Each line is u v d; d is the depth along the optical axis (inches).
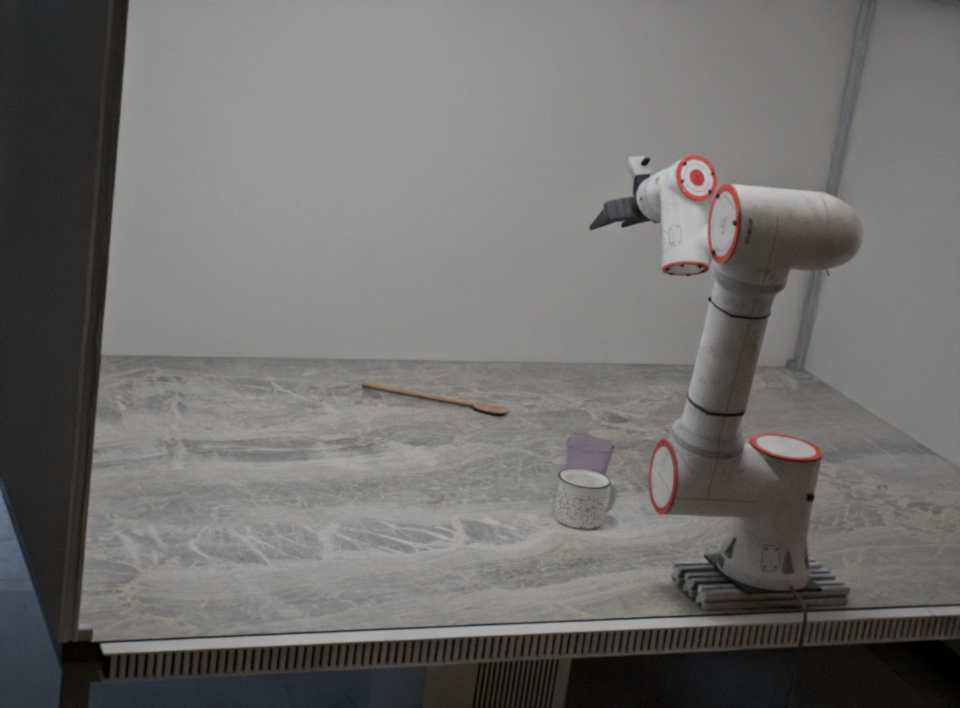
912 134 153.95
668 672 147.89
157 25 138.02
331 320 150.55
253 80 142.01
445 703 126.01
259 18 140.71
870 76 159.75
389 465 129.71
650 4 152.46
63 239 98.48
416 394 144.65
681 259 120.41
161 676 99.02
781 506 113.22
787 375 165.97
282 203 145.92
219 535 113.82
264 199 145.27
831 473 141.54
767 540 113.90
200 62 140.07
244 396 139.55
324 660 102.37
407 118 147.62
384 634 104.04
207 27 139.45
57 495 98.60
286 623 103.37
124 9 88.61
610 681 144.89
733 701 144.58
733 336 107.80
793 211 105.09
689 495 111.34
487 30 147.85
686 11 153.87
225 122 142.21
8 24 118.68
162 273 144.04
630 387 155.71
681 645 111.24
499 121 150.65
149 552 109.97
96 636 98.70
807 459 112.74
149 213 142.19
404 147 148.28
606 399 151.55
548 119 152.22
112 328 143.91
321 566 111.49
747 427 149.65
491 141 150.94
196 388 139.77
